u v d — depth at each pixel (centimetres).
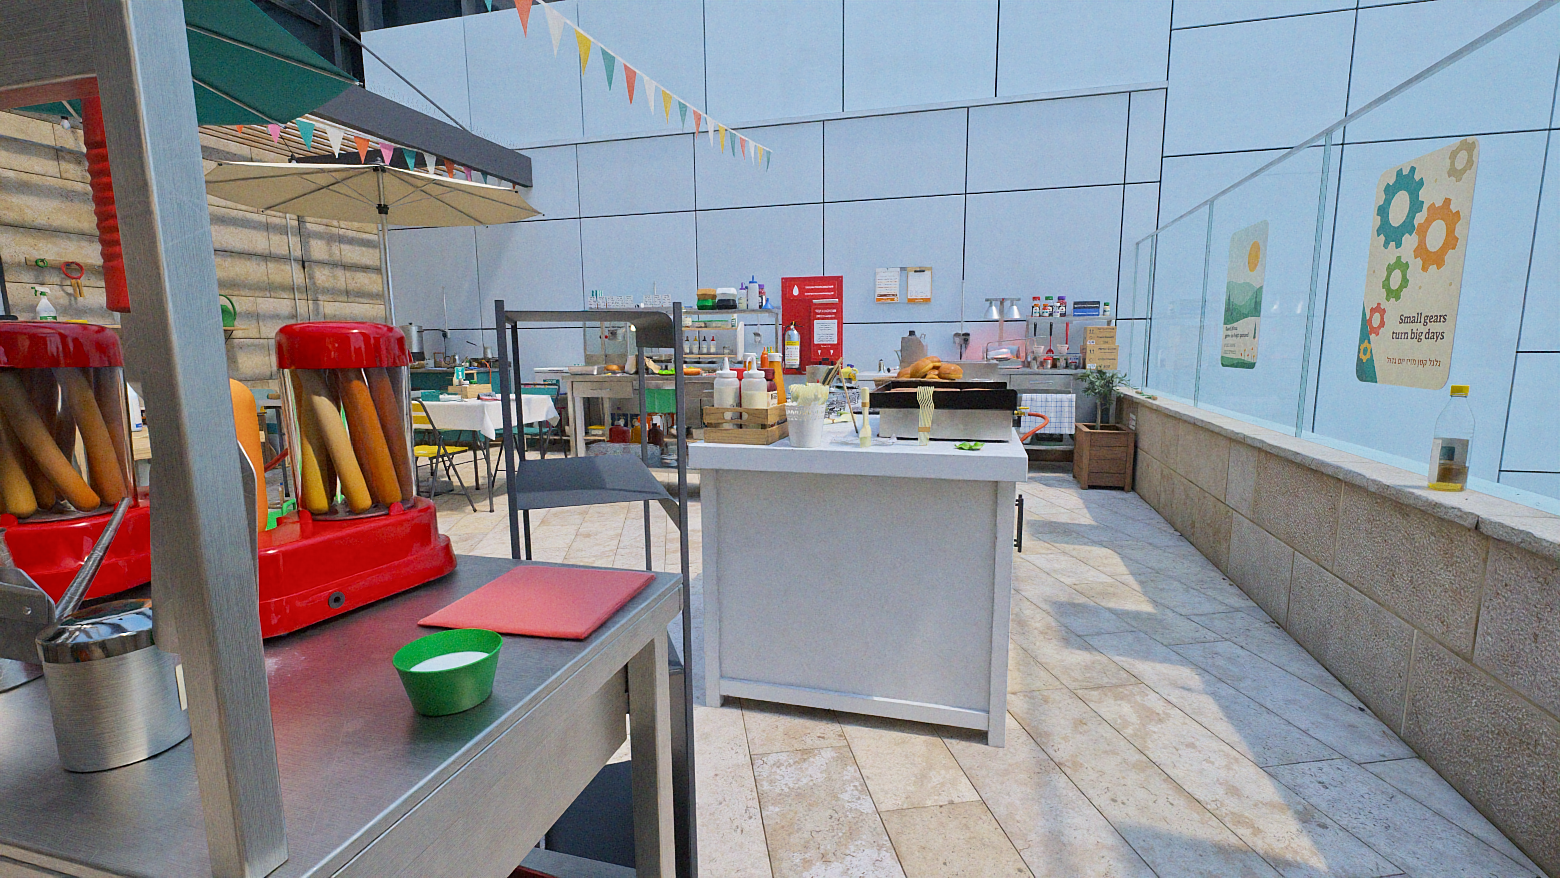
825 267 670.6
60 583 69.1
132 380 37.7
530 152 736.0
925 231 641.4
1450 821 161.7
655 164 701.2
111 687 43.3
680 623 279.0
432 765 44.0
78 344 71.0
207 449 31.4
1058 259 614.9
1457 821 161.4
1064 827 160.5
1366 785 174.7
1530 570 152.0
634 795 79.7
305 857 36.1
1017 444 193.0
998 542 184.1
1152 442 468.5
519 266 759.1
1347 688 222.7
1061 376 568.1
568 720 66.7
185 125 30.1
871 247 656.4
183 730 46.9
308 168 447.6
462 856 52.9
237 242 649.3
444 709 49.5
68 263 523.6
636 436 538.8
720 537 207.4
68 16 29.0
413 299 802.1
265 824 34.6
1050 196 609.4
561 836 140.5
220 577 32.1
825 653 203.8
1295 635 258.6
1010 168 614.7
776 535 202.5
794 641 205.9
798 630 205.0
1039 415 242.6
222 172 408.6
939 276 643.8
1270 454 285.0
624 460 147.6
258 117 313.2
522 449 147.6
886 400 201.4
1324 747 191.0
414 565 74.5
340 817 39.2
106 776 43.1
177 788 41.9
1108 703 215.0
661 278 717.2
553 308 755.5
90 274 542.0
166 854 36.4
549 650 60.3
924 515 190.1
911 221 643.4
